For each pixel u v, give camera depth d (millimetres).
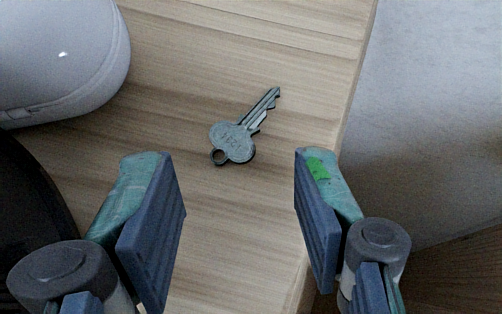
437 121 253
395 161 349
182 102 138
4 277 90
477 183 348
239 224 131
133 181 81
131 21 143
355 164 389
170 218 92
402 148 315
